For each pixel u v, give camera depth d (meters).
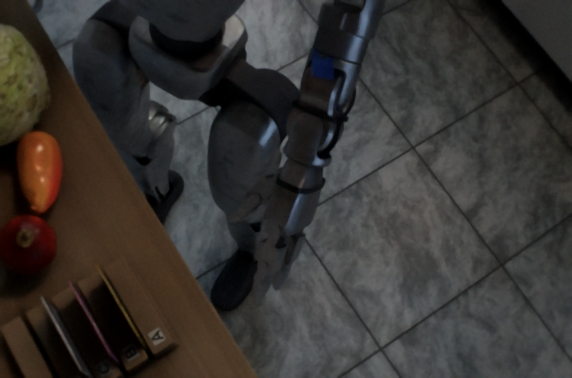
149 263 0.689
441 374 1.556
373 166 1.731
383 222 1.680
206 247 1.632
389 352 1.568
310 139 0.842
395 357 1.565
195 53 0.929
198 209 1.665
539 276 1.652
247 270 1.569
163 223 1.641
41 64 0.690
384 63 1.840
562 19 1.651
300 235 0.929
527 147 1.776
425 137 1.768
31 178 0.665
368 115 1.781
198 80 0.937
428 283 1.631
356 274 1.630
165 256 0.692
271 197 0.860
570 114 1.820
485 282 1.640
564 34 1.672
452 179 1.731
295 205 0.851
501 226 1.693
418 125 1.779
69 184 0.713
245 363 0.659
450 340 1.585
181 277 0.685
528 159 1.764
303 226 0.891
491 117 1.801
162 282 0.682
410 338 1.582
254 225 1.324
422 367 1.559
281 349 1.557
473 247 1.670
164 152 1.405
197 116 1.753
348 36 0.811
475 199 1.715
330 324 1.584
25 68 0.659
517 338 1.595
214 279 1.606
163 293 0.679
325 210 1.682
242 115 0.970
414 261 1.649
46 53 0.767
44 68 0.760
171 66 0.936
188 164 1.705
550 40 1.727
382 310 1.602
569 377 1.567
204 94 0.972
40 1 0.880
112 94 1.055
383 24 1.885
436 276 1.639
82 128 0.737
